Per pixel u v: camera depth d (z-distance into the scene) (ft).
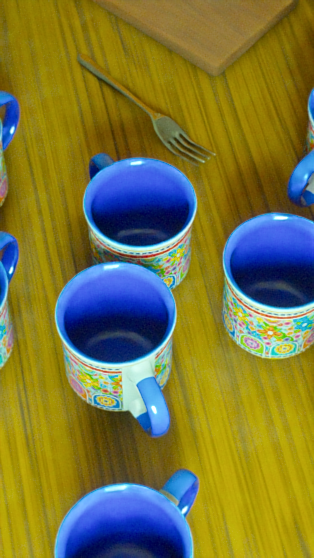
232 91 3.718
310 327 3.025
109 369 2.831
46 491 2.931
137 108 3.673
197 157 3.515
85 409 3.064
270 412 3.064
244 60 3.797
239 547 2.852
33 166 3.535
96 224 3.236
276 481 2.952
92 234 3.092
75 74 3.755
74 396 3.086
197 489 2.784
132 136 3.607
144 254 3.033
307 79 3.751
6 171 3.392
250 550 2.847
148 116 3.655
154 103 3.686
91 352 3.138
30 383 3.107
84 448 3.000
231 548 2.850
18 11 3.920
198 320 3.225
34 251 3.354
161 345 2.829
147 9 3.854
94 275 2.966
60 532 2.554
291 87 3.730
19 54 3.805
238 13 3.846
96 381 2.898
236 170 3.532
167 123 3.599
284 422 3.047
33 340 3.184
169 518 2.615
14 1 3.947
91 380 2.906
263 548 2.851
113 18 3.904
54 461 2.979
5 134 3.498
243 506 2.913
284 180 3.512
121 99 3.695
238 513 2.902
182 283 3.295
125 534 2.817
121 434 3.024
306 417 3.056
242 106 3.682
